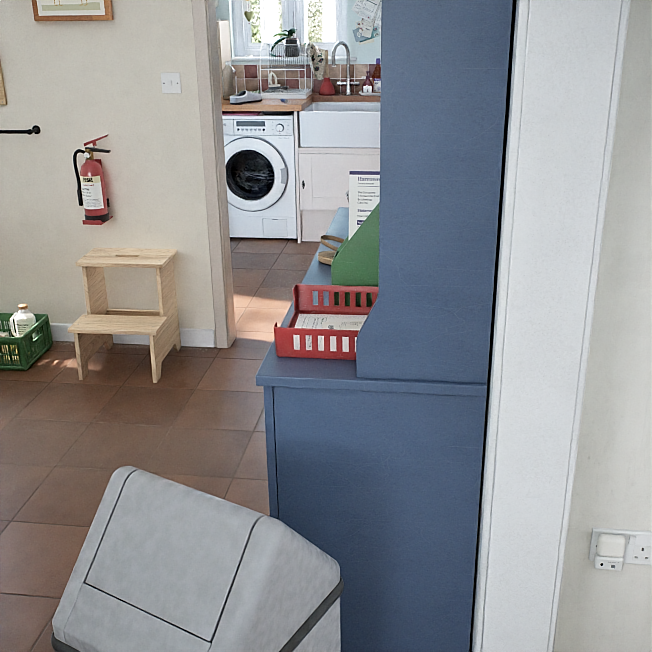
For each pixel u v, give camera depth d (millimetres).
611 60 1146
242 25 5780
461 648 1719
